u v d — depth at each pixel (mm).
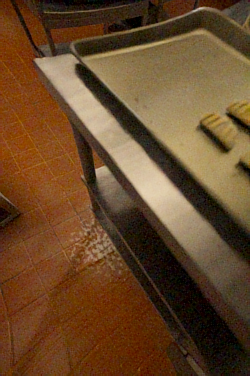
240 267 193
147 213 236
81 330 864
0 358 823
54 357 824
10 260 974
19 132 1389
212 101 323
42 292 920
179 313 507
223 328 503
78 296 926
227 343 491
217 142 276
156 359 847
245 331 176
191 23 424
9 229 1049
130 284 974
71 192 1196
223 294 180
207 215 218
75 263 997
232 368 476
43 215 1106
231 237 208
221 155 264
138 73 342
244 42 396
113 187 676
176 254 223
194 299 527
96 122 274
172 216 214
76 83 313
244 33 396
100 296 936
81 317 886
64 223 1094
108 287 959
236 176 248
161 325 902
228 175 248
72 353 831
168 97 316
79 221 1108
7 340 840
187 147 265
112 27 1518
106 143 258
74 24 1206
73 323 873
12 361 821
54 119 1488
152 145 263
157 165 247
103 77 326
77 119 287
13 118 1452
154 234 606
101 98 300
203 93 332
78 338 851
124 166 242
